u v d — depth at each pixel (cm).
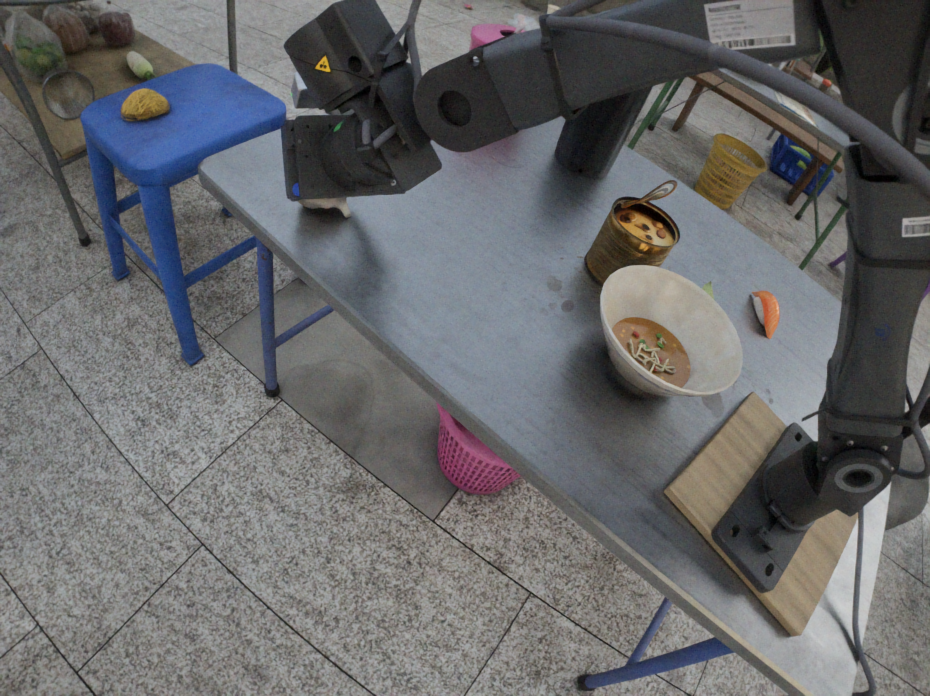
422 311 47.3
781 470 39.4
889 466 29.0
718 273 63.2
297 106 40.0
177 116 71.3
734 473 42.7
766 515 39.6
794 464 37.8
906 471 31.9
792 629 34.8
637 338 49.3
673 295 50.1
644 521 39.4
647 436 44.6
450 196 59.1
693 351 49.2
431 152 35.0
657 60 21.2
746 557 36.7
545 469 40.3
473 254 53.7
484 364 45.3
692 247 65.3
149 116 68.8
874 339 24.9
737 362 44.2
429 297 48.5
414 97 31.9
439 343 45.5
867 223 21.3
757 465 43.9
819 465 33.6
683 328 50.3
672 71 21.4
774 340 57.9
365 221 53.1
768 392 52.0
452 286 50.1
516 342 47.7
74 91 94.8
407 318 46.4
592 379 47.1
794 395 52.9
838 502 33.2
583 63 22.9
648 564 37.3
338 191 41.8
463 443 72.0
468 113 29.3
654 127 210.2
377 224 53.2
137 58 104.2
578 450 42.1
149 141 66.1
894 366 25.2
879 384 26.5
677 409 47.4
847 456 30.4
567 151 67.7
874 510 45.5
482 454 71.5
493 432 41.4
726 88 196.7
